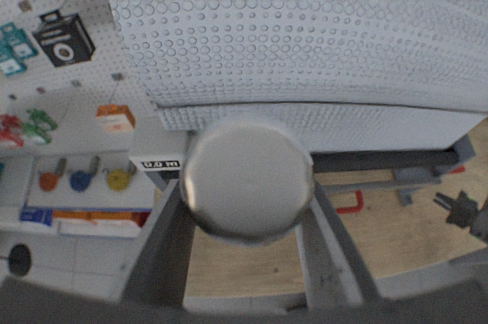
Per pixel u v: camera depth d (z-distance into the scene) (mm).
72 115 868
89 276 1291
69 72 662
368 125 357
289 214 63
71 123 916
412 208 651
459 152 430
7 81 625
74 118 888
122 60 660
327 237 59
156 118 355
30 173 1079
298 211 64
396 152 438
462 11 154
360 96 285
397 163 426
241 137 62
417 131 376
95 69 673
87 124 938
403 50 197
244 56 209
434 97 273
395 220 636
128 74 716
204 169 62
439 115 329
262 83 251
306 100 307
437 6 155
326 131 370
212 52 203
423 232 616
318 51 205
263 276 573
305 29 185
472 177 700
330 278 52
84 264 1322
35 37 375
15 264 1254
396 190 678
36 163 1145
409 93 267
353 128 364
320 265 61
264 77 239
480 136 790
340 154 431
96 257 1349
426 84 242
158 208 72
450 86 240
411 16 166
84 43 437
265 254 598
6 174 1055
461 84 234
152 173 390
